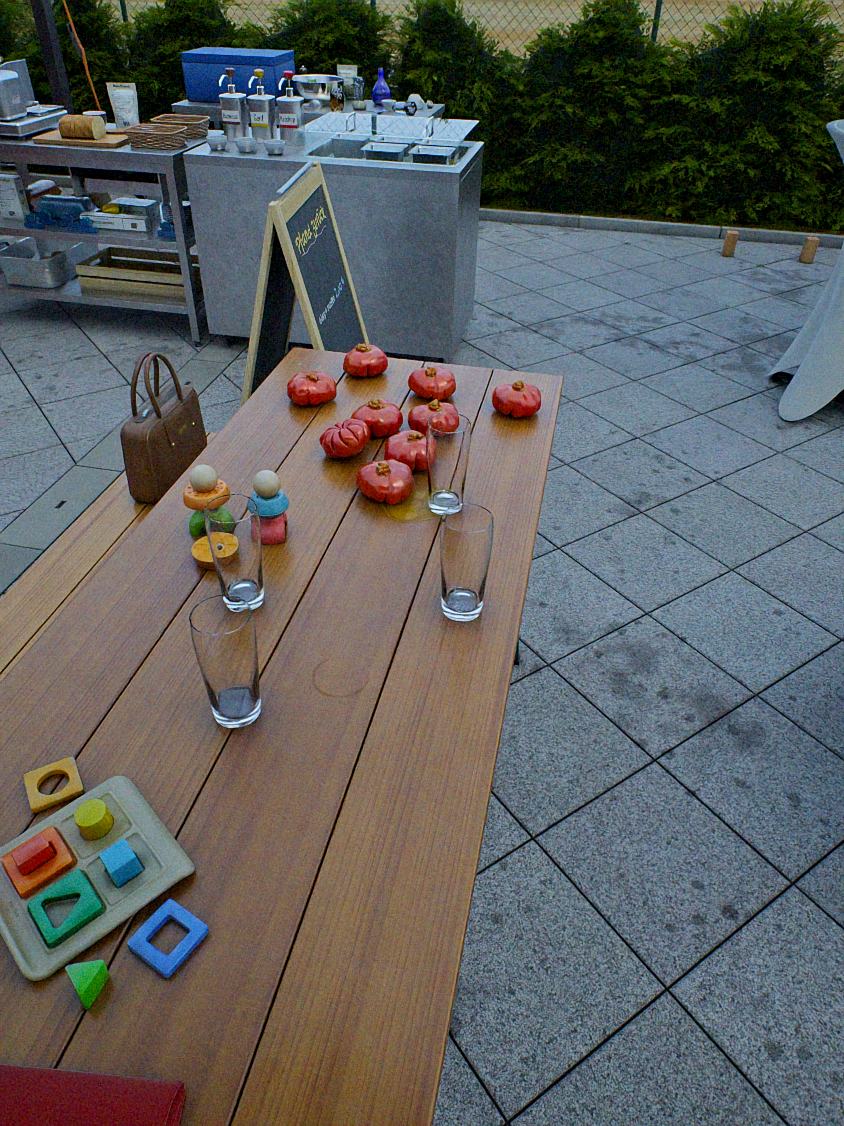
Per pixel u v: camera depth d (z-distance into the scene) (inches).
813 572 103.26
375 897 34.61
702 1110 54.96
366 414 65.74
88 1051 29.60
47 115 147.63
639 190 236.93
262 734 41.62
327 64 234.15
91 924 32.86
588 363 154.26
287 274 101.36
